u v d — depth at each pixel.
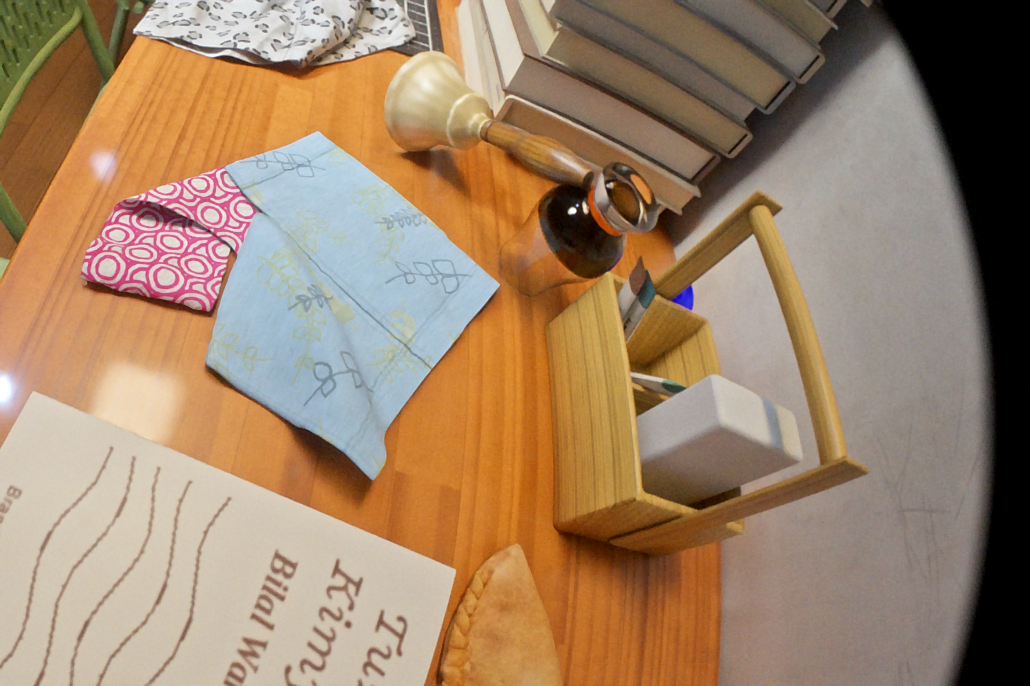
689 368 0.270
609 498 0.237
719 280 0.316
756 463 0.187
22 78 0.709
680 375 0.278
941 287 0.118
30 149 1.404
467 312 0.329
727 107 0.260
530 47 0.311
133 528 0.257
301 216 0.352
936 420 0.122
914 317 0.138
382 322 0.326
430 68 0.331
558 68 0.304
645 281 0.229
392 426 0.305
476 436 0.303
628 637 0.254
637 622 0.257
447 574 0.247
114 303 0.333
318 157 0.380
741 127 0.260
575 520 0.263
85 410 0.308
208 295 0.323
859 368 0.180
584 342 0.283
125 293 0.336
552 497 0.288
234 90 0.414
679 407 0.206
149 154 0.382
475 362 0.321
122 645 0.238
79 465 0.268
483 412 0.308
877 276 0.165
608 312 0.263
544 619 0.240
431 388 0.314
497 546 0.278
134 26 1.647
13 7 0.650
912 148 0.125
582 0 0.249
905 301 0.145
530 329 0.332
